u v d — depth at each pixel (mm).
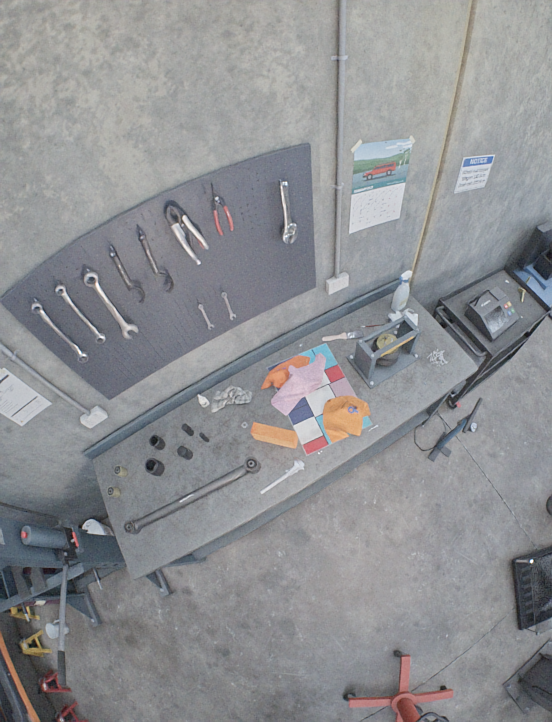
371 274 1655
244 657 1632
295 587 1892
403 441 2375
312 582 1910
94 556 1263
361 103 793
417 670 1577
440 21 566
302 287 1406
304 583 1907
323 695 1504
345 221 1239
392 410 1523
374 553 2002
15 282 592
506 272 2132
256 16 420
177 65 450
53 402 997
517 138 1255
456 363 1644
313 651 1672
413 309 1812
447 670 1557
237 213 918
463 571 1909
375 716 1408
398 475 2256
